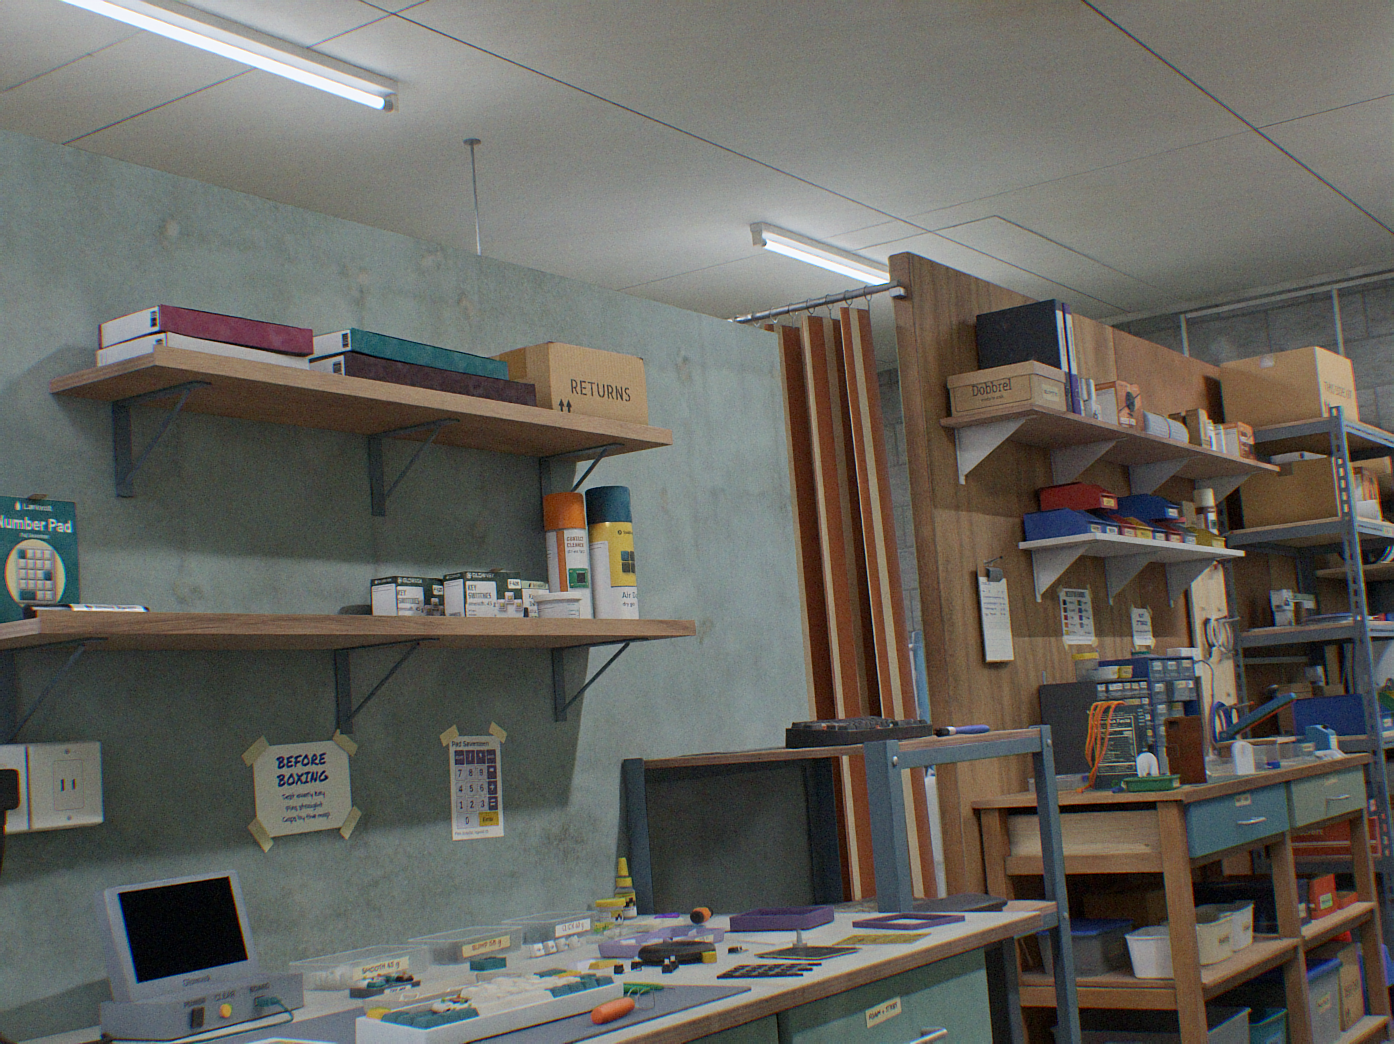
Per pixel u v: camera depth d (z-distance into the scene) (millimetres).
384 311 2340
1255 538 5696
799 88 4782
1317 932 4523
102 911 1746
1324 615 5621
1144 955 3936
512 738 2437
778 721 2998
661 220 5909
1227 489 5631
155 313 1867
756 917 2237
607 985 1681
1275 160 5763
